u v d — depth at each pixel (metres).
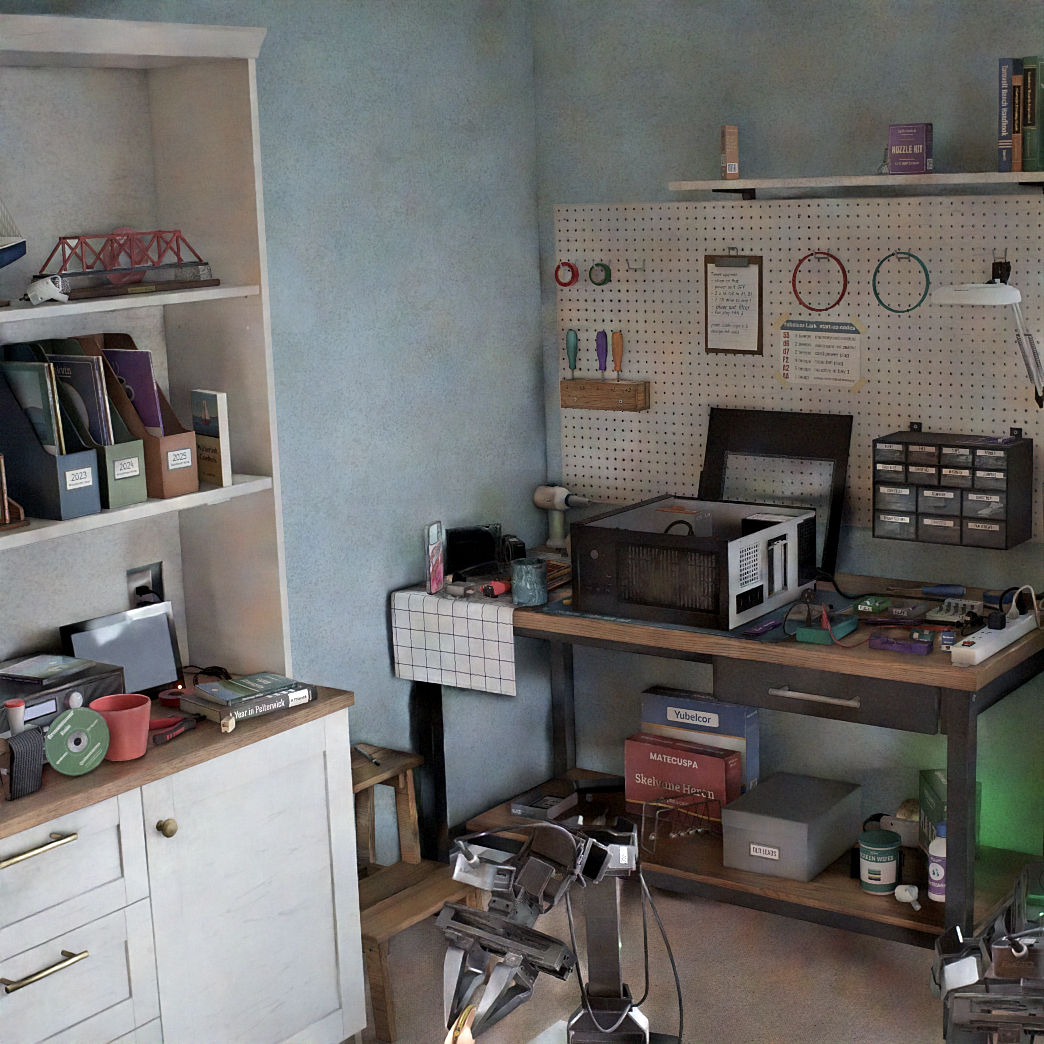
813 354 4.283
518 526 4.752
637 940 4.270
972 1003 1.541
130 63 3.390
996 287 3.537
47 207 3.394
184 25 3.223
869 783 4.424
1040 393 3.840
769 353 4.353
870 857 3.927
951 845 3.587
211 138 3.490
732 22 4.282
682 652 3.896
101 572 3.577
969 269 4.020
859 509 4.290
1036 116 3.709
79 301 3.183
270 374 3.520
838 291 4.218
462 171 4.439
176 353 3.650
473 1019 1.775
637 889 4.575
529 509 4.785
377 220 4.199
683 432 4.535
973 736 3.546
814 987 3.986
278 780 3.432
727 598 3.808
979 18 3.928
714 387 4.460
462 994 1.793
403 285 4.294
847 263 4.192
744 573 3.856
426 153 4.322
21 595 3.421
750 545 3.869
